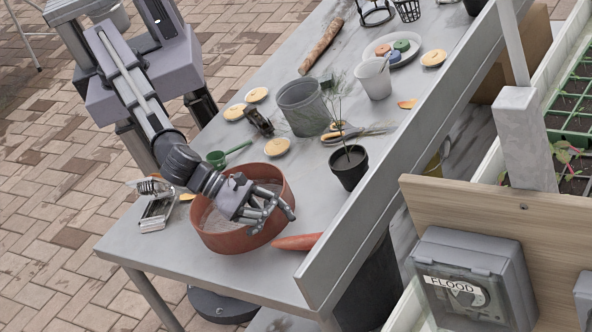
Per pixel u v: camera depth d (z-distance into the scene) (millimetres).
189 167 1581
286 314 2376
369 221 1602
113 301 3114
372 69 2001
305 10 4559
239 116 2140
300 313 1536
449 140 2747
